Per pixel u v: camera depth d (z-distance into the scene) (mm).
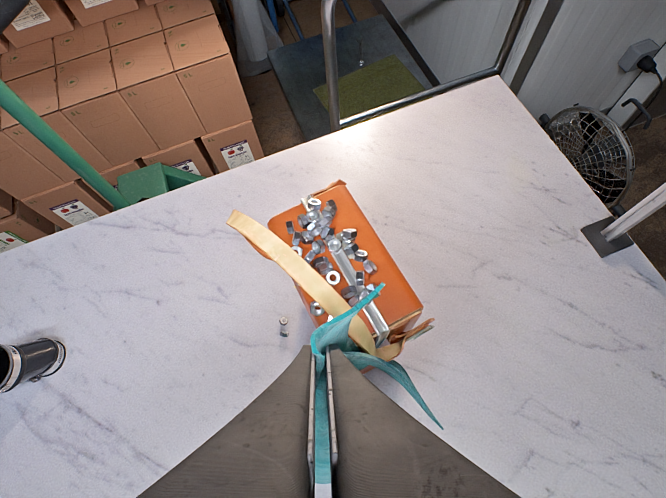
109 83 1037
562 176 709
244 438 87
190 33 1092
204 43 1069
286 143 1738
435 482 72
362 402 103
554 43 1101
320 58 1682
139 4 1169
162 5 1157
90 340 658
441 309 628
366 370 568
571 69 1241
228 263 694
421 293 642
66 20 1114
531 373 577
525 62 1162
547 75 1224
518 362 585
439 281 648
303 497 72
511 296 627
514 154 737
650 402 548
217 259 700
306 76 1644
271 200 741
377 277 351
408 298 341
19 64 1104
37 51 1121
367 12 2052
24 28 1093
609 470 519
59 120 1041
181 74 1052
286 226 366
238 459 80
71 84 1049
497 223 681
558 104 1403
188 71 1051
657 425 536
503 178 717
